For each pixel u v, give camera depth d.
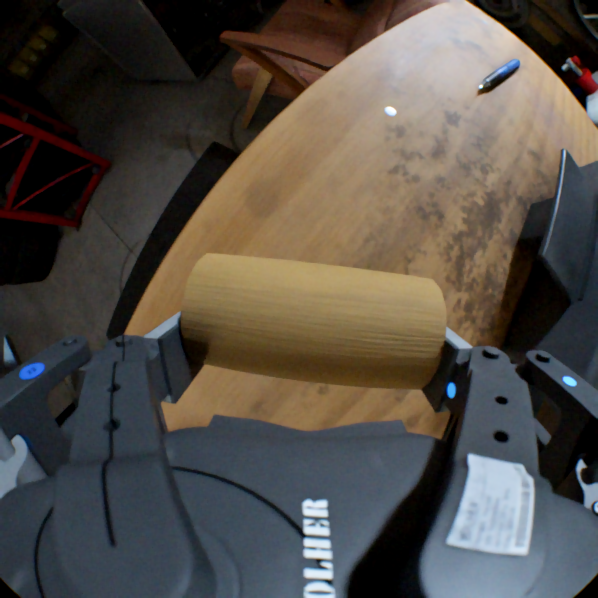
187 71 0.873
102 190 1.105
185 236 0.160
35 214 0.763
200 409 0.169
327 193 0.151
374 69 0.139
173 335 0.069
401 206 0.148
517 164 0.135
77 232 1.140
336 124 0.146
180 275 0.162
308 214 0.153
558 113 0.117
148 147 1.065
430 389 0.070
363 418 0.160
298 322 0.069
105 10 0.284
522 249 0.141
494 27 0.109
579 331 0.073
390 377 0.071
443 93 0.136
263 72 0.571
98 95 1.066
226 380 0.165
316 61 0.450
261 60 0.510
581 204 0.080
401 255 0.150
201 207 0.158
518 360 0.121
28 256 0.886
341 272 0.078
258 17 0.895
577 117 0.109
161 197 1.078
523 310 0.132
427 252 0.149
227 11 0.706
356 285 0.073
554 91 0.111
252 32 0.960
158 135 1.056
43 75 1.109
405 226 0.149
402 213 0.148
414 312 0.068
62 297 1.186
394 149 0.145
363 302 0.069
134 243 1.107
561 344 0.084
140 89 1.041
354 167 0.148
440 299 0.070
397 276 0.079
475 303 0.148
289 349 0.070
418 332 0.066
